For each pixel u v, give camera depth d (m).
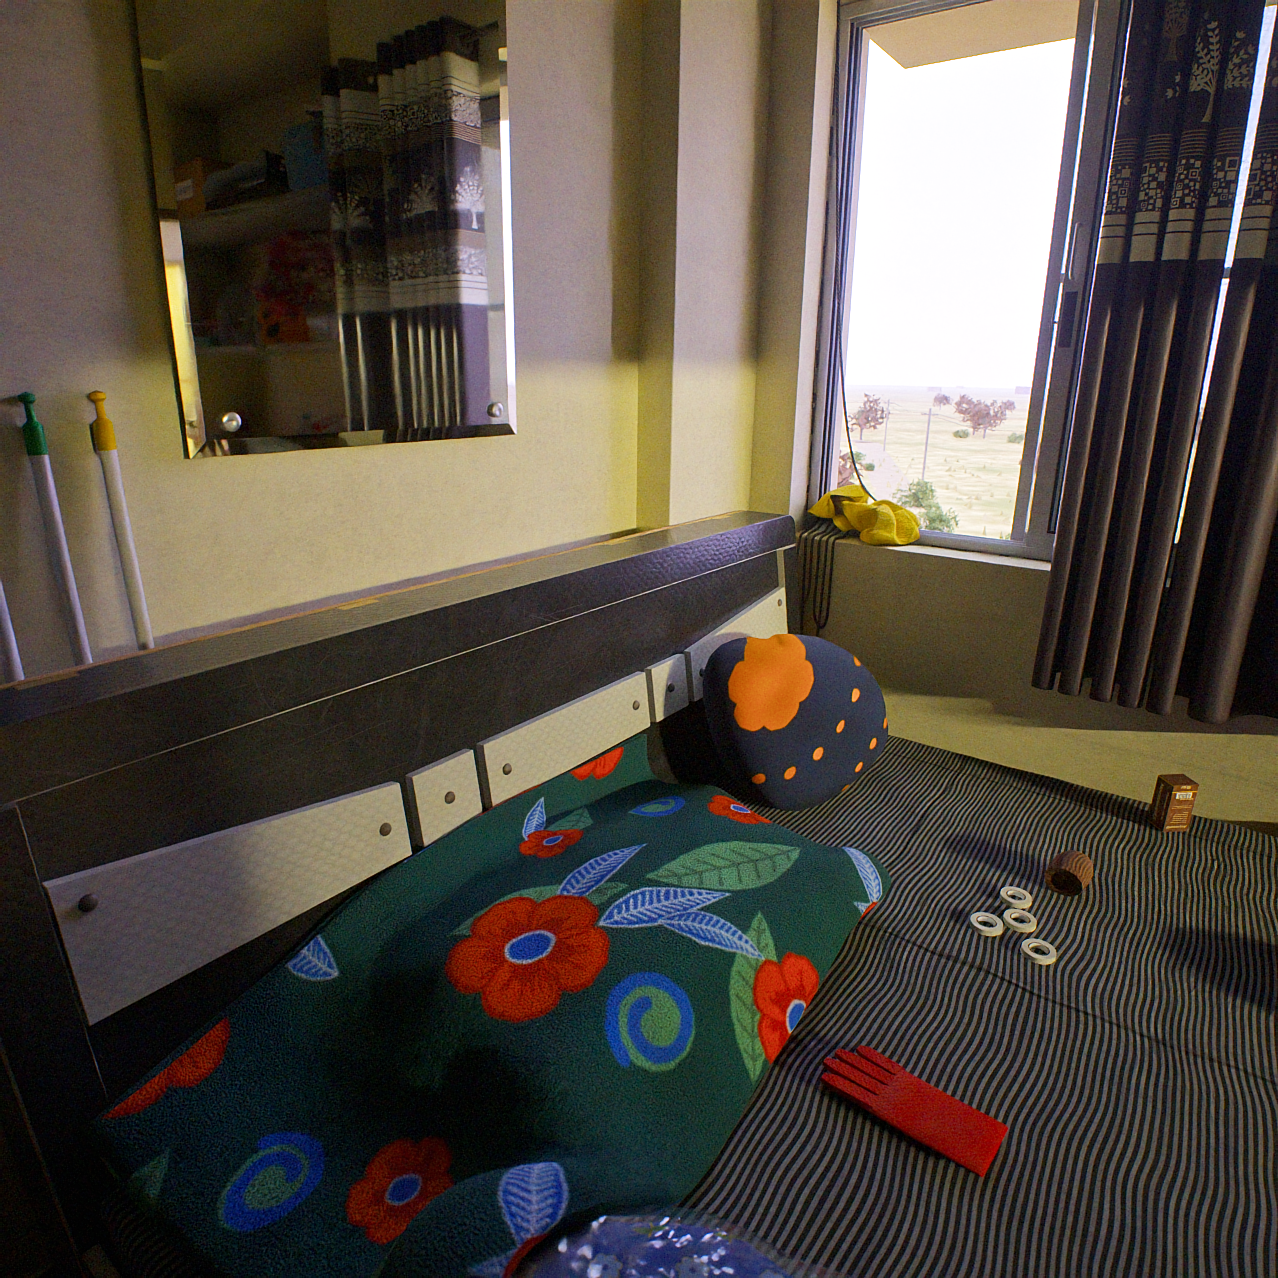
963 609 1.824
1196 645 1.543
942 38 1.917
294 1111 0.870
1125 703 1.527
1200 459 1.365
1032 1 1.703
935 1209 0.800
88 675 0.877
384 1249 0.717
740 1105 0.897
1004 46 1.948
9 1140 0.915
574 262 1.556
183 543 1.077
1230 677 1.425
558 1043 0.861
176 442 1.044
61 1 0.846
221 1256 0.722
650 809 1.331
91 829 0.818
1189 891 1.314
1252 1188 0.810
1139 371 1.492
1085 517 1.605
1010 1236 0.771
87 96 0.886
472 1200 0.649
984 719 1.854
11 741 0.743
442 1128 0.837
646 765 1.522
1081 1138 0.875
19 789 0.750
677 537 1.671
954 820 1.536
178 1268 0.730
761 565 1.889
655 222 1.661
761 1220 0.791
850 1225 0.785
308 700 0.986
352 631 1.029
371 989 0.987
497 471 1.504
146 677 0.873
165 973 0.867
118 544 0.991
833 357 2.028
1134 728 1.665
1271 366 1.279
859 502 2.010
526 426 1.541
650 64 1.582
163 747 0.854
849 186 1.903
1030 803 1.598
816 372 2.003
